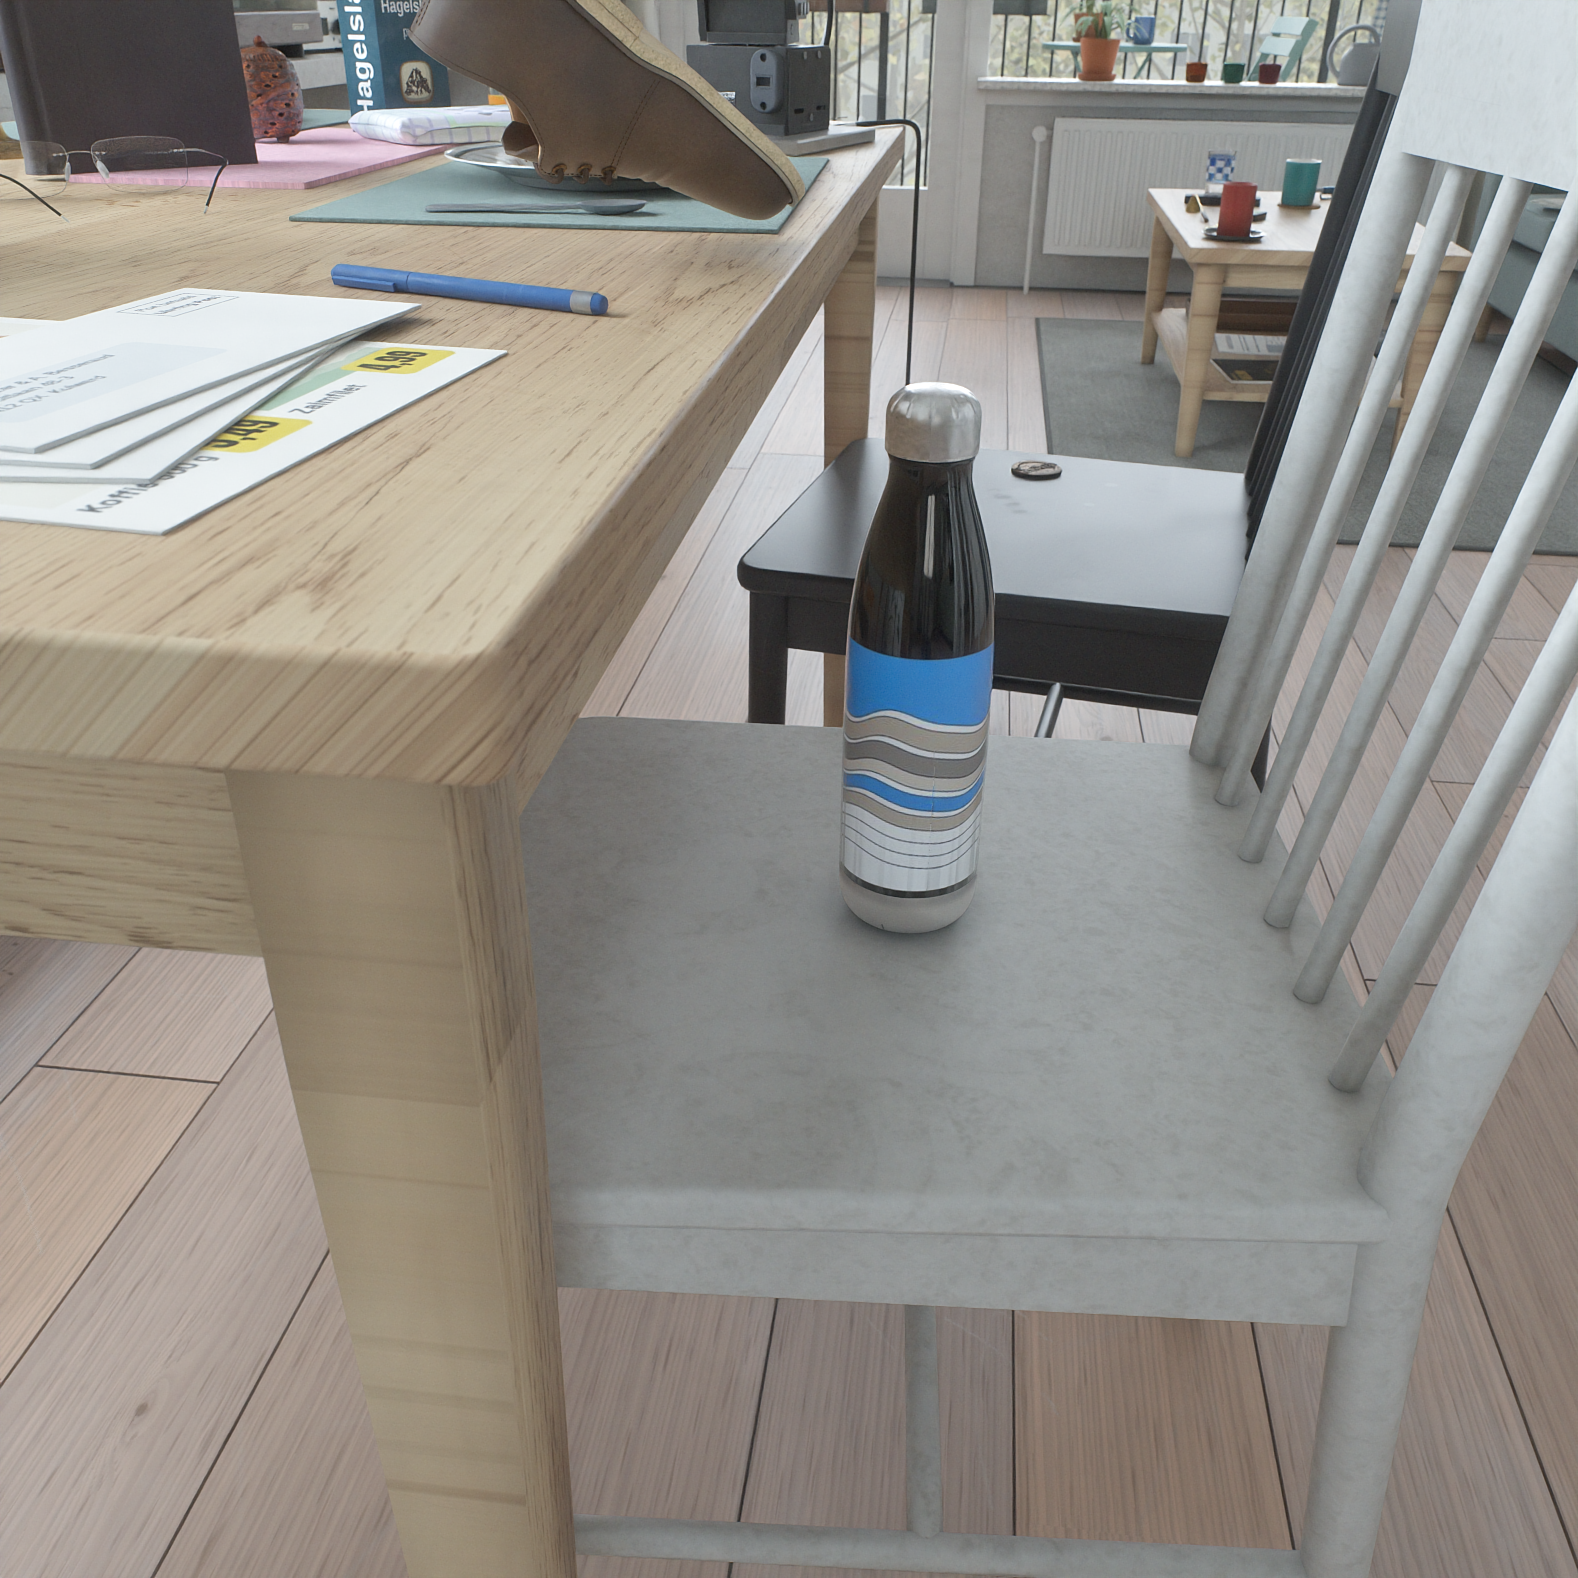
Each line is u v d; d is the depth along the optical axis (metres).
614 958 0.698
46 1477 0.950
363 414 0.446
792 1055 0.636
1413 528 2.679
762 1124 0.597
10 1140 1.226
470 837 0.355
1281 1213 0.562
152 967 1.444
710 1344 1.050
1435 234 0.690
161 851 0.369
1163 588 1.145
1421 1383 1.029
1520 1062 1.342
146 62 0.970
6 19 0.915
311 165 1.033
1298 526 0.806
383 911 0.349
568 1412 0.999
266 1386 1.014
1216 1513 0.938
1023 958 0.702
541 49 0.625
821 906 0.740
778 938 0.714
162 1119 1.251
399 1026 0.367
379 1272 0.415
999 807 0.833
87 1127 1.241
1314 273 1.303
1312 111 4.511
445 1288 0.415
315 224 0.807
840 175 1.057
